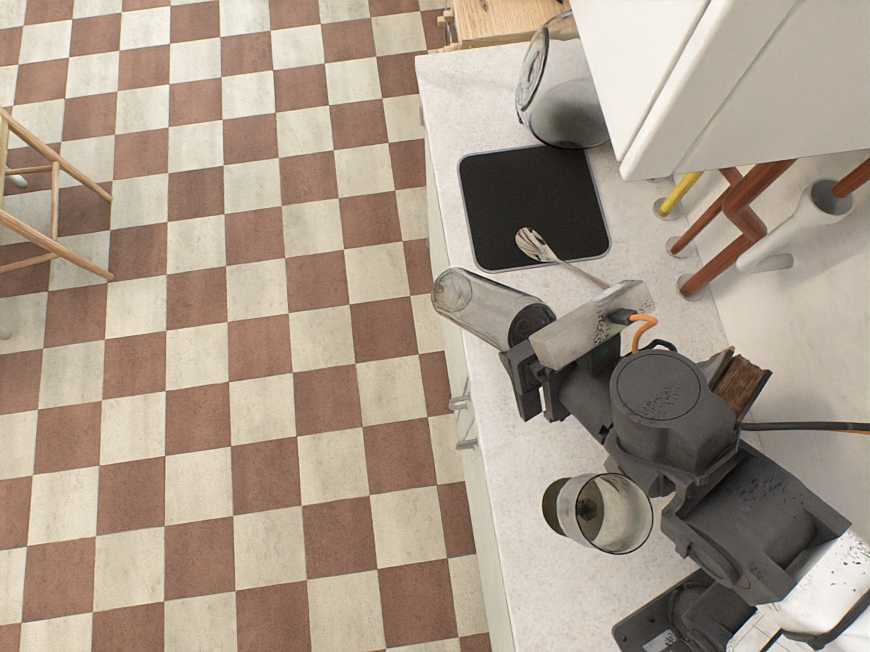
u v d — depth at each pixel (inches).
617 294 14.58
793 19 8.02
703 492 14.32
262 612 56.18
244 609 56.30
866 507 20.88
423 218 70.25
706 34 8.17
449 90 34.16
